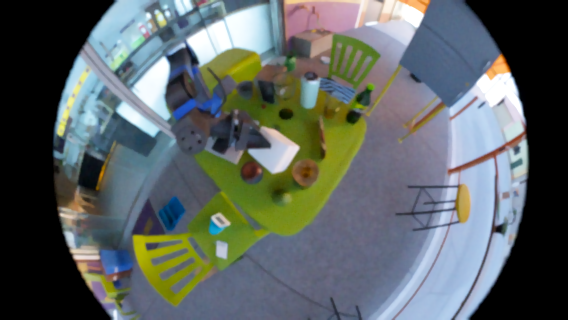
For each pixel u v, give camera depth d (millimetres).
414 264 854
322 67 1729
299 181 382
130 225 1005
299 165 397
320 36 1607
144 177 1249
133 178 1245
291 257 1005
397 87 1643
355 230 1058
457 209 428
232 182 508
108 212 1006
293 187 499
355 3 1626
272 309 812
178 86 187
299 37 1568
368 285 855
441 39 257
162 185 1215
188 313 670
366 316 696
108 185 1194
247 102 632
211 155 547
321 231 1072
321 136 503
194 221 701
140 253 282
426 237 941
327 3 1330
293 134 567
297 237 1062
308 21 1524
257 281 925
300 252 1018
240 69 912
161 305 612
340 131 568
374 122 1405
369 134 1354
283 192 439
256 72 1072
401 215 1065
